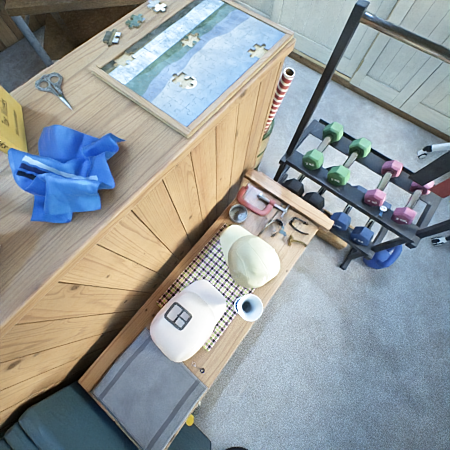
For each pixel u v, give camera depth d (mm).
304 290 1220
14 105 414
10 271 336
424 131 1579
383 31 474
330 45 1545
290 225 839
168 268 902
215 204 880
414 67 1339
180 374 685
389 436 1020
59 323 469
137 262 606
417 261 1280
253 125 677
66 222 360
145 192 396
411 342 1145
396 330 1163
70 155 384
